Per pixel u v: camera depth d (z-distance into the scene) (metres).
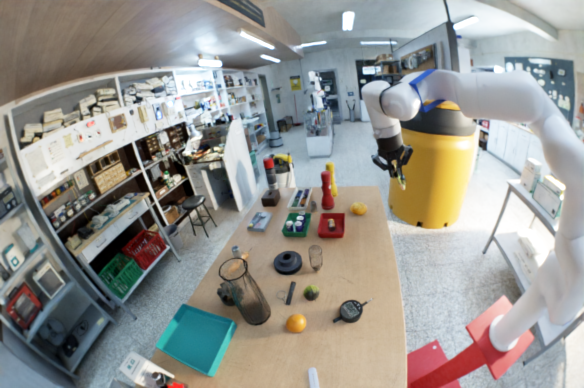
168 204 2.593
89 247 1.016
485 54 2.523
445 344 0.783
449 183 1.470
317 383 0.306
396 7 2.157
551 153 0.107
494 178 2.210
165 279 1.755
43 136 0.801
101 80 1.283
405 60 3.017
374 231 0.717
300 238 0.764
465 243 1.437
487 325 0.301
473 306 0.907
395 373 0.280
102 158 1.498
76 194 1.297
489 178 2.249
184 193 2.916
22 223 0.686
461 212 1.820
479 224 1.564
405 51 3.028
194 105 3.046
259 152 5.142
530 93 0.111
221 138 2.822
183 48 1.849
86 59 0.908
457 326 0.848
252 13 1.626
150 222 2.267
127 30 0.891
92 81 1.167
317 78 3.802
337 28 3.672
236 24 1.593
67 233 1.166
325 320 0.453
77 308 1.089
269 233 0.822
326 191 0.869
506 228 1.345
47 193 0.972
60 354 0.613
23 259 0.539
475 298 0.950
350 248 0.668
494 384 0.340
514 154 2.122
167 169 2.577
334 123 7.319
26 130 0.618
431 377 0.495
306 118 7.924
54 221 0.996
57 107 0.971
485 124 3.184
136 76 1.766
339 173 3.302
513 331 0.194
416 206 1.764
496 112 0.183
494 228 1.116
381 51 5.773
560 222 0.117
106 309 1.349
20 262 0.497
